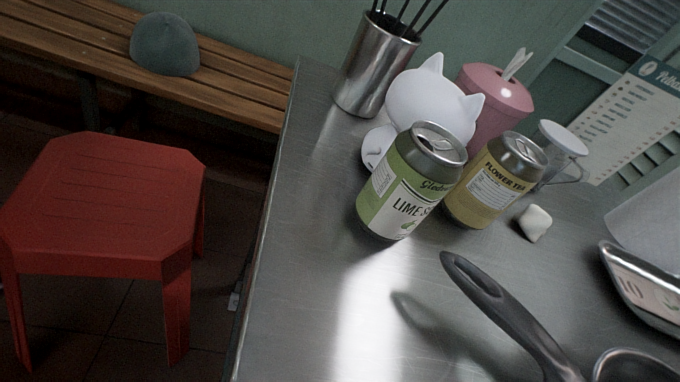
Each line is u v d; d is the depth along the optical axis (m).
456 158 0.286
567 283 0.411
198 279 1.000
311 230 0.314
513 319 0.264
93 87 0.870
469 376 0.273
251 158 1.437
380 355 0.256
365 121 0.492
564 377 0.259
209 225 1.139
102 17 0.941
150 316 0.886
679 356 0.397
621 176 1.247
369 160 0.389
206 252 1.068
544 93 1.294
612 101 0.523
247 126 1.343
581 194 0.614
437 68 0.362
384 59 0.427
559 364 0.261
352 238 0.327
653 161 1.166
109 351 0.803
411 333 0.280
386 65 0.433
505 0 1.007
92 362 0.778
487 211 0.370
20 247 0.481
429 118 0.325
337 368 0.238
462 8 1.025
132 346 0.827
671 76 0.490
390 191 0.293
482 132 0.490
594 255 0.482
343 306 0.273
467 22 1.053
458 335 0.297
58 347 0.774
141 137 1.285
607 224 0.562
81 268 0.525
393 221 0.308
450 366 0.273
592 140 0.572
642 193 0.535
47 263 0.506
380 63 0.431
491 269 0.374
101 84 1.224
